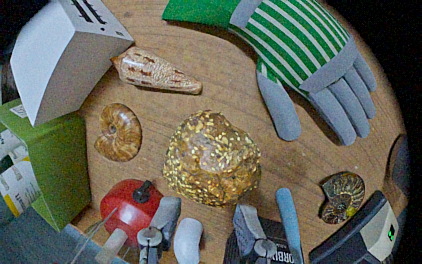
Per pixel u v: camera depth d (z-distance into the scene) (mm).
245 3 62
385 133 90
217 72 140
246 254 77
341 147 132
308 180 168
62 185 213
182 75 135
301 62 79
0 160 183
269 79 105
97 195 306
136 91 172
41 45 73
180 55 139
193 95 160
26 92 108
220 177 158
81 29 70
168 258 308
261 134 160
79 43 82
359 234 139
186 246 223
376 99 80
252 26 77
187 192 180
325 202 173
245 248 76
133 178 247
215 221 246
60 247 248
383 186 120
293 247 117
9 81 321
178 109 172
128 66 124
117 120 185
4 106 167
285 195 171
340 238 168
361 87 70
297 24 57
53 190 194
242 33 90
